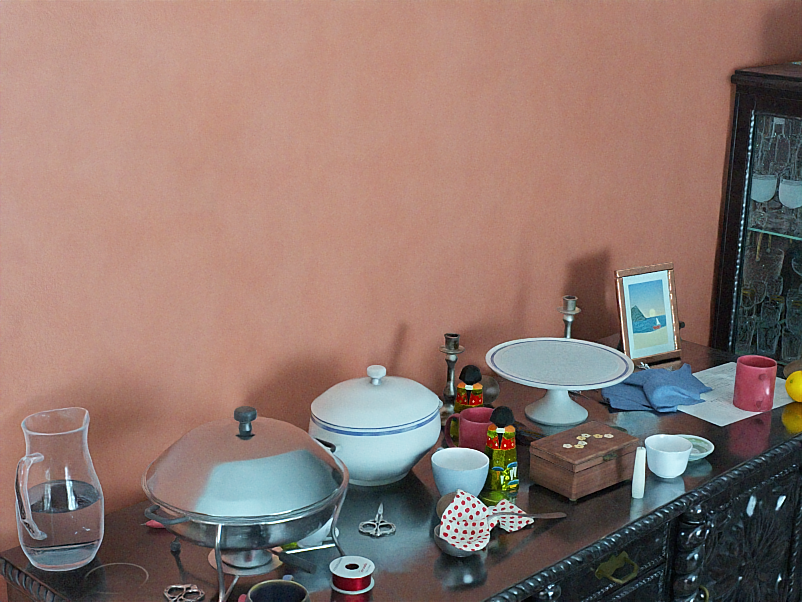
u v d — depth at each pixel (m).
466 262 2.895
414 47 2.635
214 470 1.882
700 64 3.393
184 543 2.147
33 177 2.088
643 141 3.284
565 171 3.081
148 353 2.326
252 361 2.507
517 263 3.026
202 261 2.368
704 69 3.411
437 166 2.760
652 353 3.042
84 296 2.204
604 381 2.592
